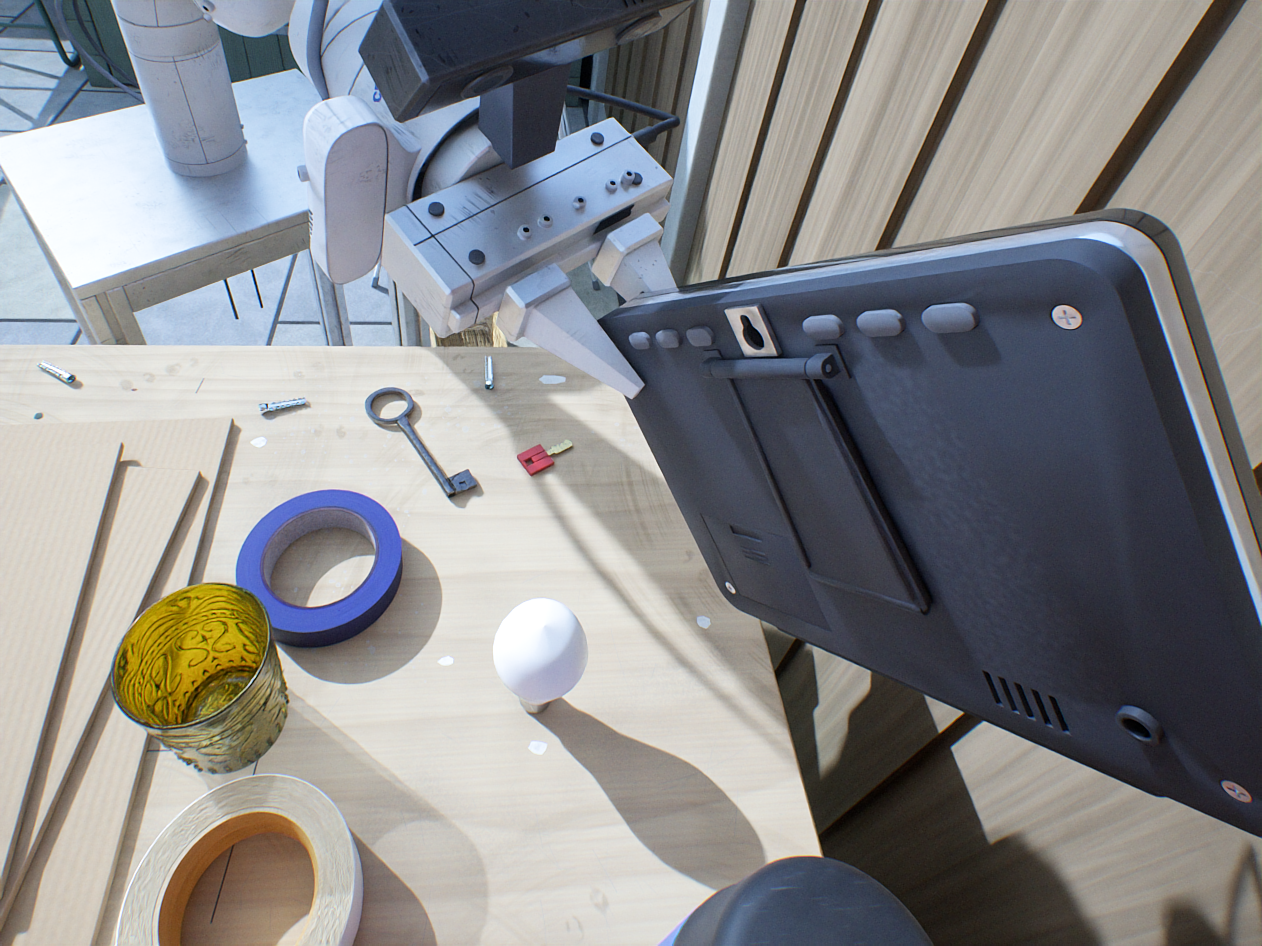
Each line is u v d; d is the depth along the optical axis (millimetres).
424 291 280
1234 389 414
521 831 445
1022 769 590
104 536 542
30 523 537
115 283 740
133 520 553
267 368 689
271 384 676
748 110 1184
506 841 441
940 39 684
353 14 308
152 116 824
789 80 1052
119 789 437
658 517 609
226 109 840
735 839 451
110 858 414
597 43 259
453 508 599
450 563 565
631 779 470
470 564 566
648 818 455
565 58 257
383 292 2069
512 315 283
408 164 291
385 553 539
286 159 906
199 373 678
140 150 893
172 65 774
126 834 428
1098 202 520
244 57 2704
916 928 210
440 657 514
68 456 580
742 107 1212
